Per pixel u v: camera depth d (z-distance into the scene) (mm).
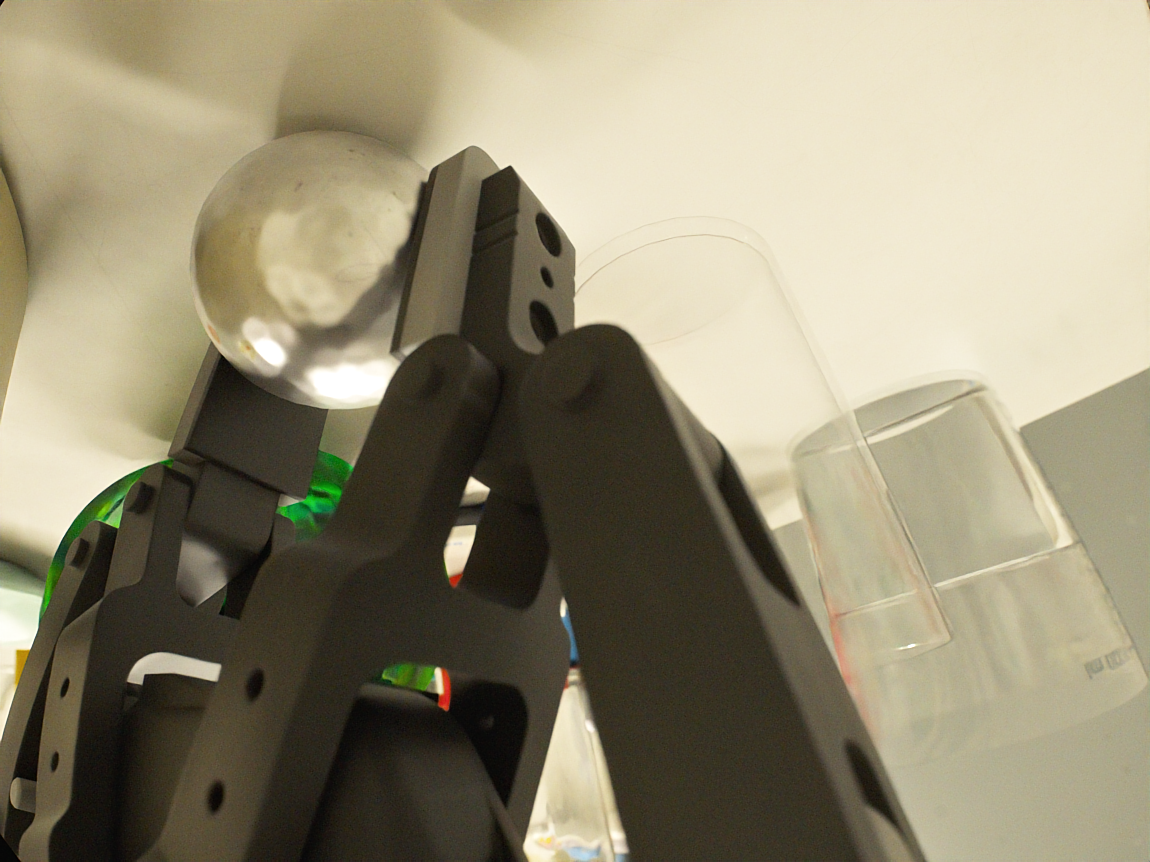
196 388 96
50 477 176
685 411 55
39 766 61
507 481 64
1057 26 100
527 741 64
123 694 65
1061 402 329
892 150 125
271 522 99
